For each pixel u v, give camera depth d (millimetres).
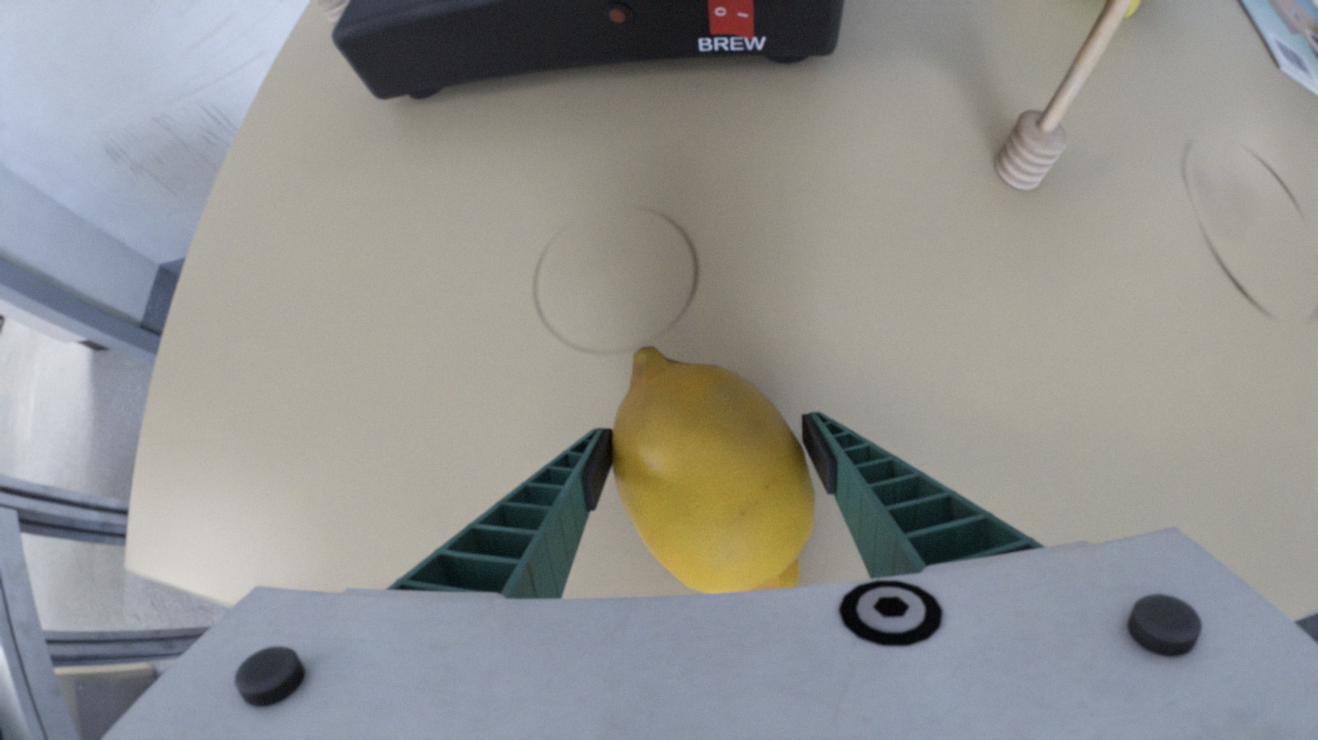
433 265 197
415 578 77
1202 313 160
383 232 205
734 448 120
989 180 183
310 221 213
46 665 233
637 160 199
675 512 121
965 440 161
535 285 190
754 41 187
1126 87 190
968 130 189
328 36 255
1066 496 152
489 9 171
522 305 188
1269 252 162
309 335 197
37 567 1040
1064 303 168
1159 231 171
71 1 298
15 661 200
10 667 191
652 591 160
